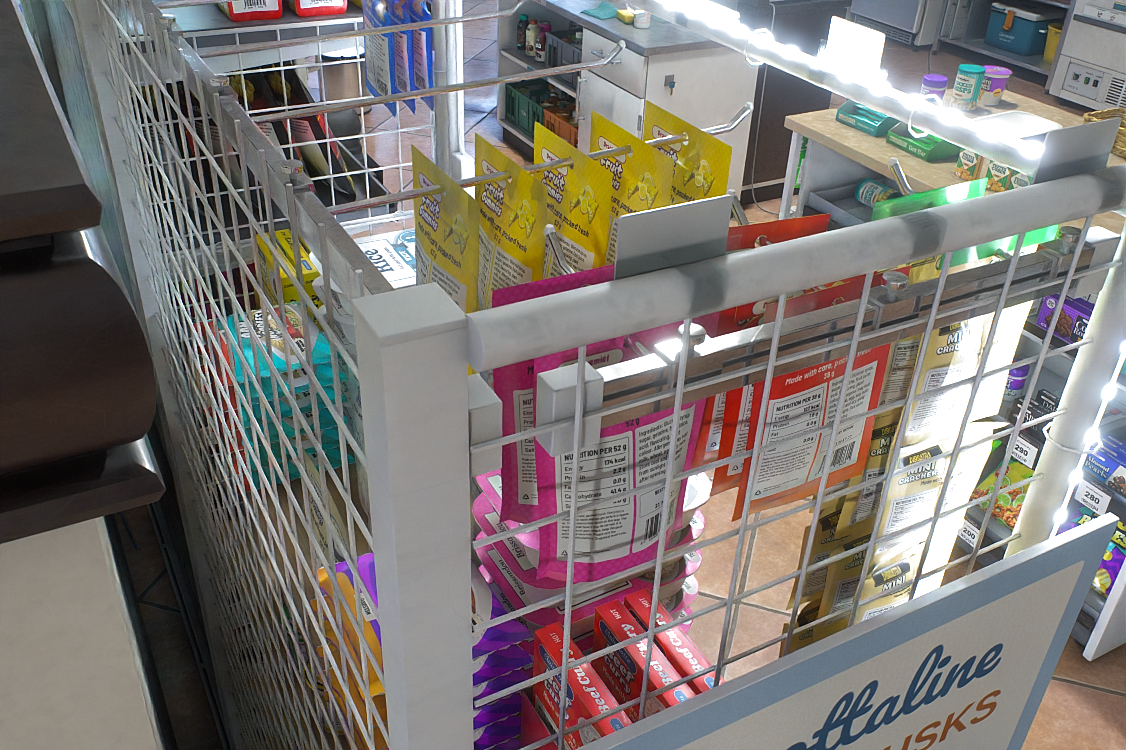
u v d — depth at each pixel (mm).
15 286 268
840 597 752
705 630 2395
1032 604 609
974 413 671
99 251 288
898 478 660
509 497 574
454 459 404
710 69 3932
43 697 359
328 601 813
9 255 272
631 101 3906
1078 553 605
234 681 1547
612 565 548
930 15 6632
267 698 1156
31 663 350
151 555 2538
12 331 269
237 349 742
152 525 2630
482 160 696
